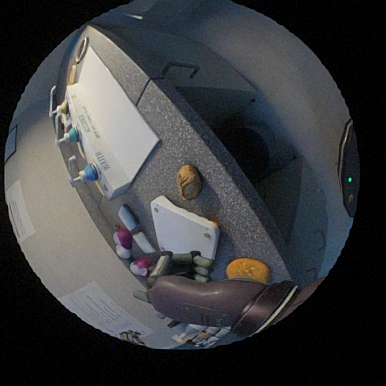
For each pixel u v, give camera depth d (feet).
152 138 0.871
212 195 0.782
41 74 1.643
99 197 2.067
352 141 1.165
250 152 3.482
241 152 3.309
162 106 0.768
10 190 1.321
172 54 1.454
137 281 2.091
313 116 2.255
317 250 1.302
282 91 2.519
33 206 1.671
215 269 1.009
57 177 2.157
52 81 2.235
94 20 1.322
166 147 0.858
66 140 1.153
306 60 1.682
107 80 0.956
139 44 1.255
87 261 1.855
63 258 1.640
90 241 2.044
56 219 1.870
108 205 1.909
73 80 1.410
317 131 2.309
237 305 0.261
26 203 1.582
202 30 2.837
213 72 1.754
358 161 1.065
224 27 2.474
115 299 1.732
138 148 0.987
